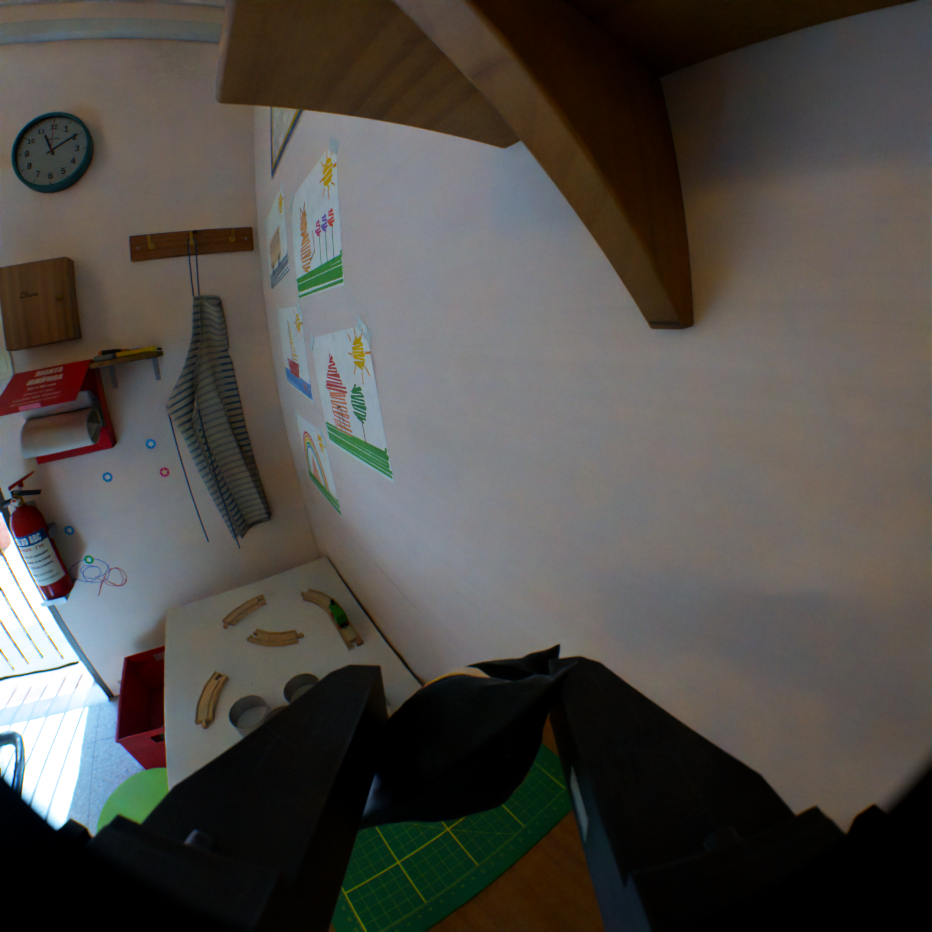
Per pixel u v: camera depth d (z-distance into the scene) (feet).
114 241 2.675
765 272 0.392
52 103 1.983
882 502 0.294
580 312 0.652
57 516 2.369
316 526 3.717
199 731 1.425
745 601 0.453
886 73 0.203
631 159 0.356
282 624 2.513
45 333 2.198
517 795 0.665
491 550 1.023
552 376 0.733
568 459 0.735
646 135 0.383
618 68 0.345
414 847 0.524
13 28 1.390
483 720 0.237
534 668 0.361
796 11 0.229
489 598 1.087
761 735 0.400
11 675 2.051
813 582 0.365
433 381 1.104
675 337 0.516
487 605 1.106
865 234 0.282
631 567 0.638
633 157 0.359
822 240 0.325
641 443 0.593
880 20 0.181
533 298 0.736
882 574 0.286
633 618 0.644
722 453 0.479
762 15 0.253
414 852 0.510
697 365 0.495
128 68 2.394
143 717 2.209
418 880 0.433
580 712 0.222
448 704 0.261
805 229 0.339
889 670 0.251
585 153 0.306
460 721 0.241
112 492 2.761
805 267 0.350
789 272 0.367
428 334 1.079
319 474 2.818
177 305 3.148
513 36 0.239
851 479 0.328
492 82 0.275
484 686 0.269
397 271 1.164
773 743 0.378
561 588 0.809
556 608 0.834
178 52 2.680
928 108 0.181
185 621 2.395
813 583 0.365
